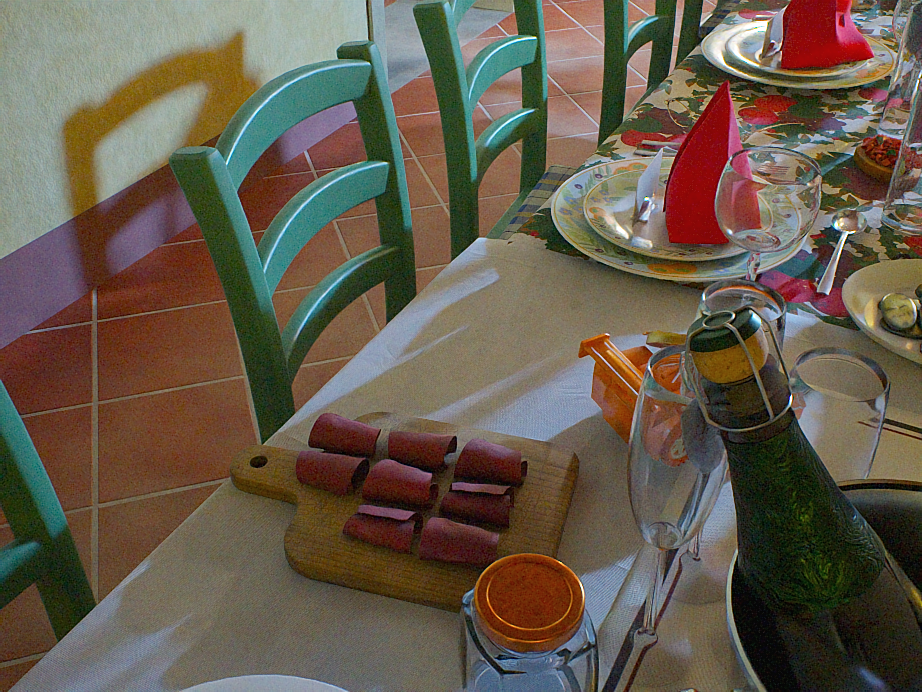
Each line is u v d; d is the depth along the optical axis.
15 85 2.023
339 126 3.112
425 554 0.663
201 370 2.111
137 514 1.773
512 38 1.604
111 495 1.812
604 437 0.795
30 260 2.180
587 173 1.128
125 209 2.390
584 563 0.690
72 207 2.243
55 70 2.099
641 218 1.051
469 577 0.660
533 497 0.719
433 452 0.734
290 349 1.152
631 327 0.917
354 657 0.629
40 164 2.132
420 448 0.738
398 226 1.330
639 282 0.978
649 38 2.079
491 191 2.764
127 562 1.683
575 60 3.572
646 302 0.949
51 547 0.931
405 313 0.937
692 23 2.418
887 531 0.503
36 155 2.116
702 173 0.998
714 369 0.387
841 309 0.940
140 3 2.254
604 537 0.709
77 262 2.302
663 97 1.352
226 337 2.208
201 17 2.437
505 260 1.011
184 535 0.712
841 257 1.016
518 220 1.633
